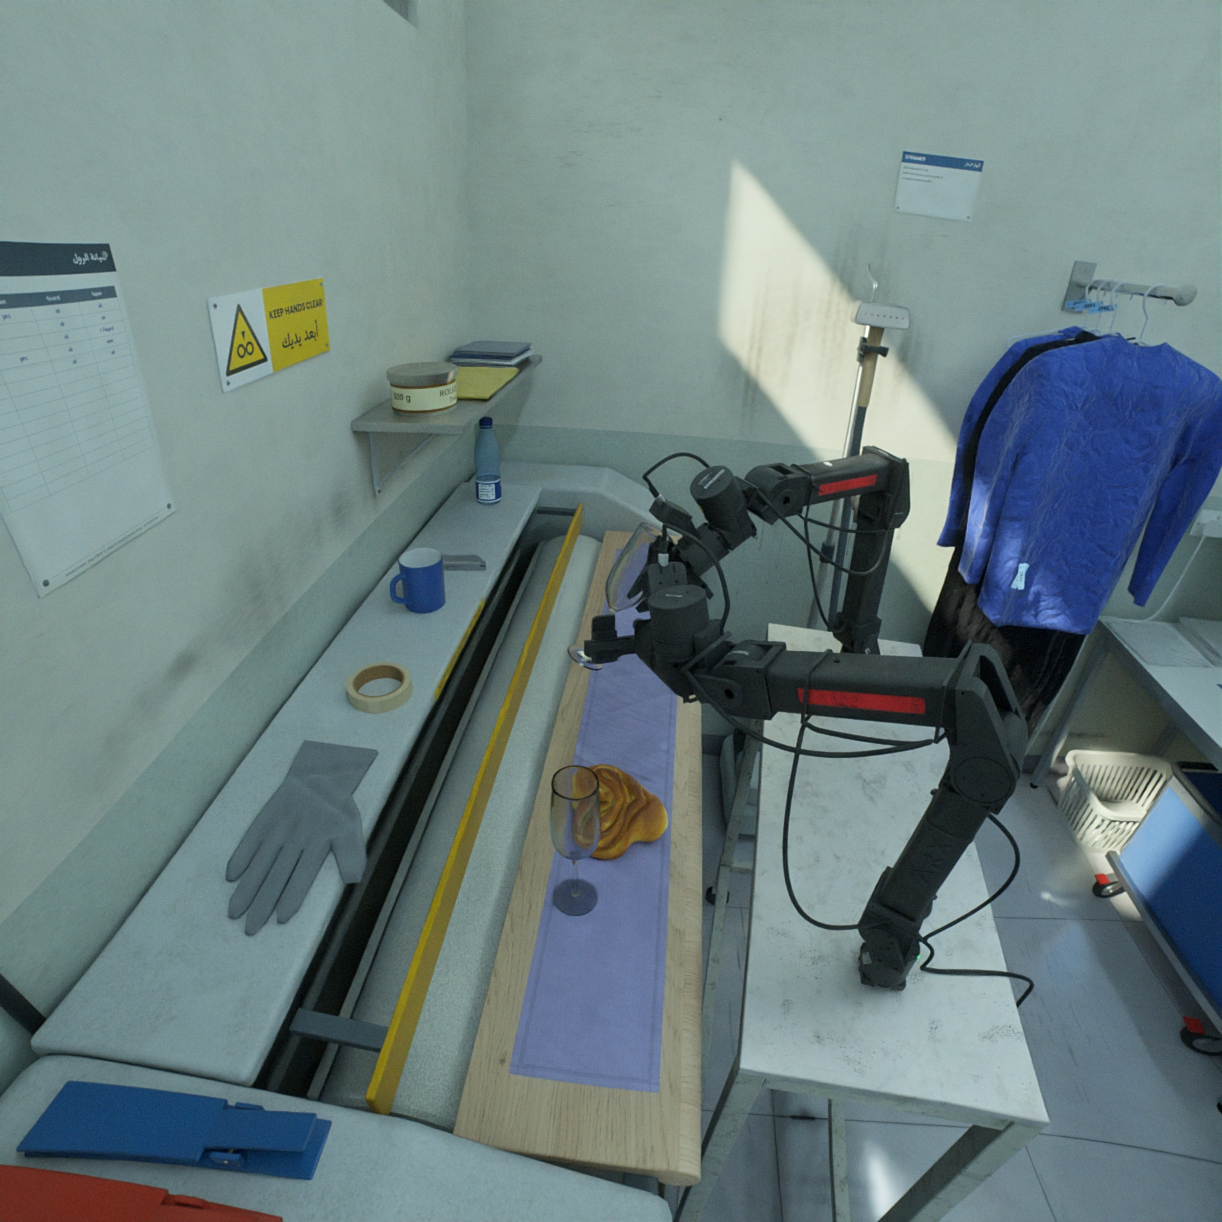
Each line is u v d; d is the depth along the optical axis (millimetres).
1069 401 1364
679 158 1514
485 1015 683
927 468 1859
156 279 635
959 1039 667
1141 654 1805
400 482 1422
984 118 1391
